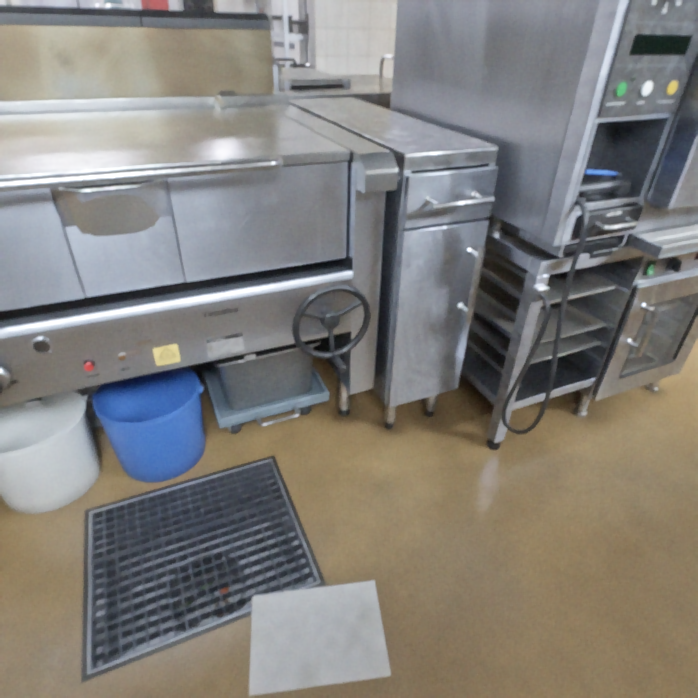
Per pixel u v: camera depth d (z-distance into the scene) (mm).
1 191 833
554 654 1069
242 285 1180
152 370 1172
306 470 1489
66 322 1035
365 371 1463
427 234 1215
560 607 1156
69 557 1233
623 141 1174
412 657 1057
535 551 1277
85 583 1176
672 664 1058
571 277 1144
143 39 1465
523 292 1284
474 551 1273
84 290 1050
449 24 1308
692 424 1703
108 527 1322
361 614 1131
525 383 1565
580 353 1643
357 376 1461
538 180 1135
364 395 1793
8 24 1327
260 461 1513
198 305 1131
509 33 1123
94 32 1411
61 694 985
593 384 1613
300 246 1197
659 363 1688
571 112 1016
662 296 1463
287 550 1274
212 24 1510
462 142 1212
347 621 1117
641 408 1769
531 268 1238
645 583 1211
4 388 1051
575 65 983
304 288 1223
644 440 1631
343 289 1199
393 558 1251
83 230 984
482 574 1221
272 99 1663
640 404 1787
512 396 1457
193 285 1291
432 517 1358
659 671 1046
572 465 1531
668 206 1119
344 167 1136
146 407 1579
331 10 4023
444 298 1354
